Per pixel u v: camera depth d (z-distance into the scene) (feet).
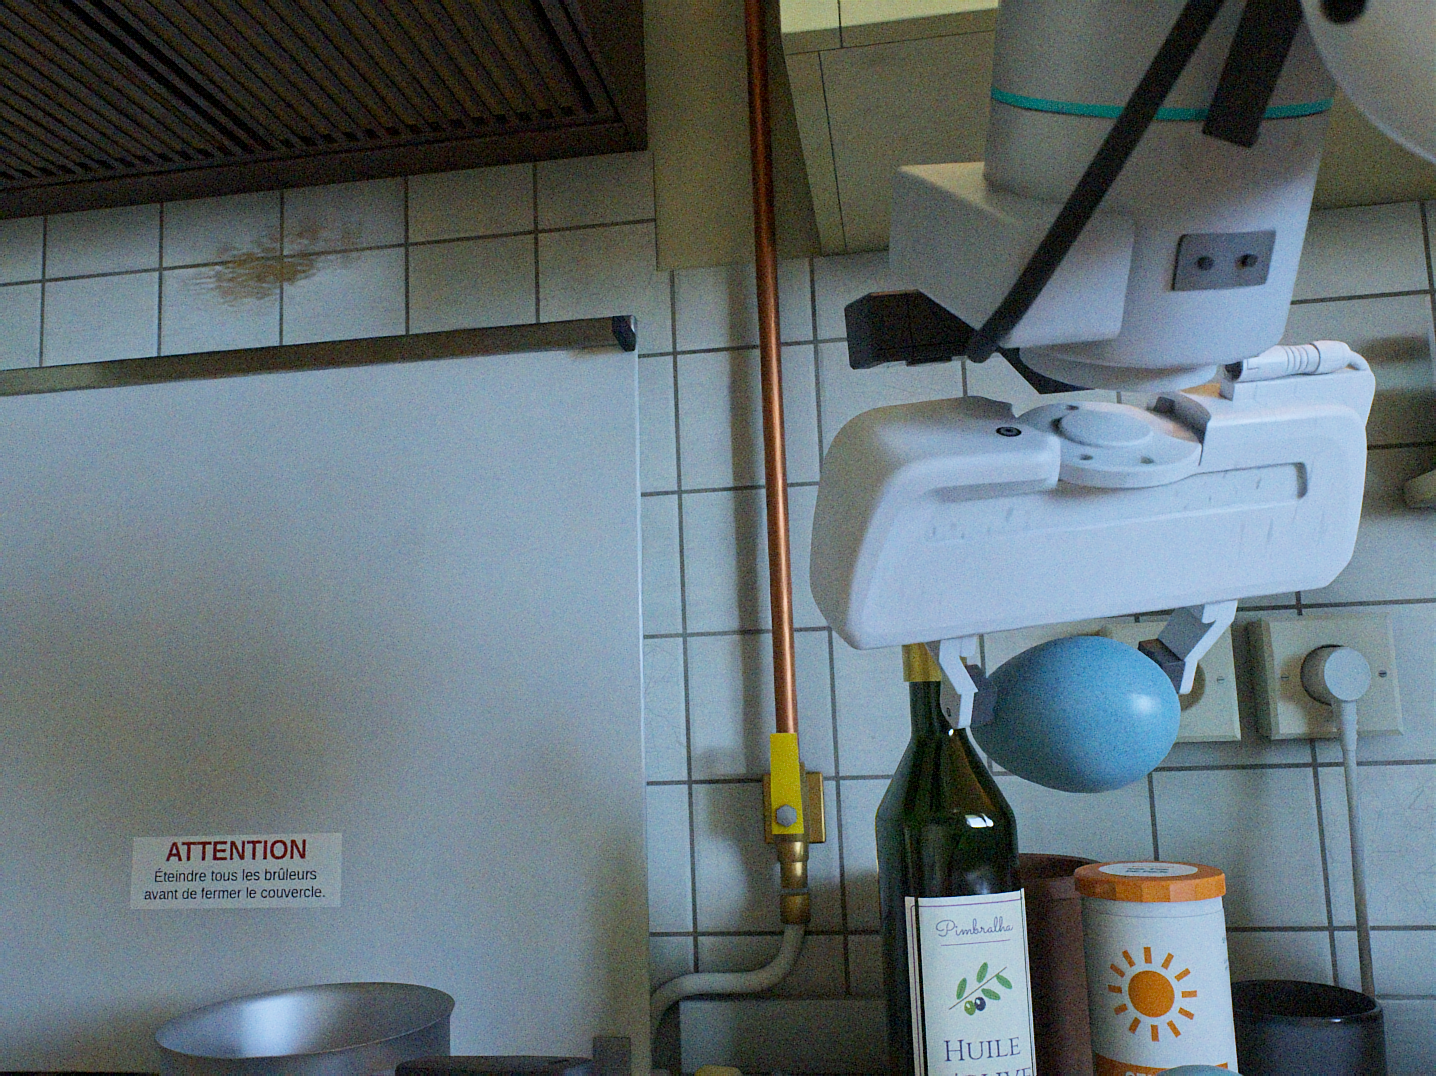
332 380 3.004
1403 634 2.717
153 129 2.958
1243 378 1.368
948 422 1.332
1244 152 1.085
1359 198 2.791
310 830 2.817
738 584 2.968
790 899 2.739
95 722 2.949
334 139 3.059
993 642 2.856
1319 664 2.567
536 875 2.715
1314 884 2.686
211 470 3.015
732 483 3.000
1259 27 0.960
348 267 3.233
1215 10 0.869
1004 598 1.372
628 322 2.890
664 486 3.026
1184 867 2.021
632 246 3.114
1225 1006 1.915
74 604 3.012
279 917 2.793
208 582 2.965
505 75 2.751
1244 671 2.761
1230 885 2.713
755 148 2.985
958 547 1.329
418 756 2.805
